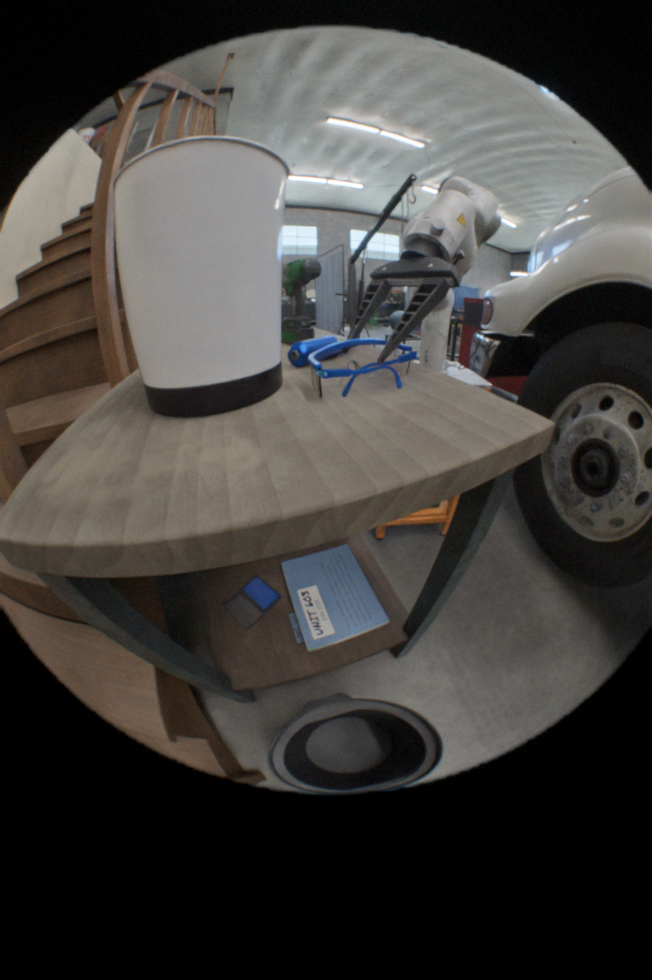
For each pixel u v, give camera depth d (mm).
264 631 528
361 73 1736
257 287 257
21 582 173
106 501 141
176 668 233
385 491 169
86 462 181
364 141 4091
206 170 165
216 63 970
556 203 4849
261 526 143
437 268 275
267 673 419
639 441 457
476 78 1137
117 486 158
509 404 296
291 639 513
